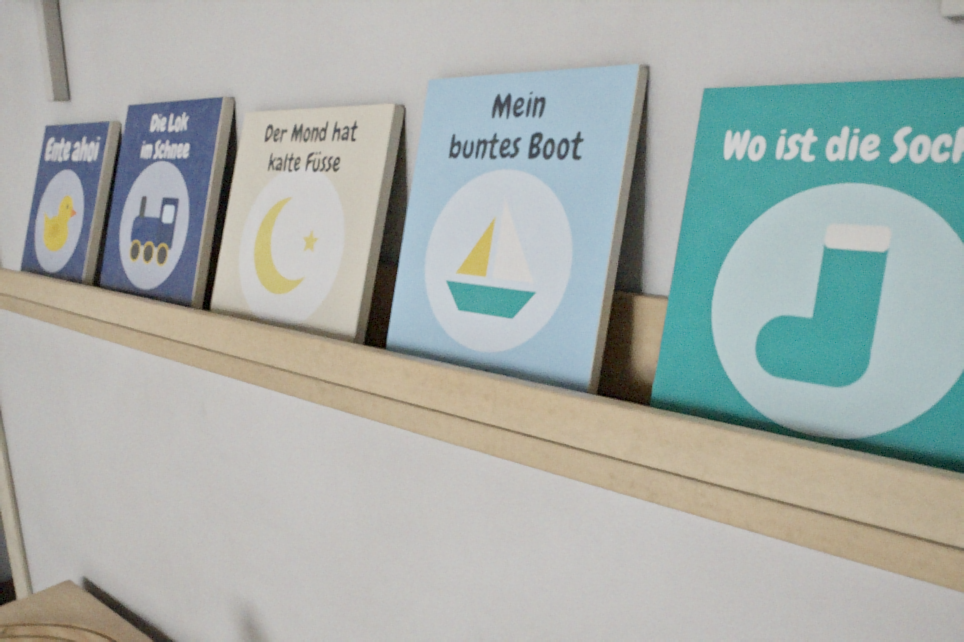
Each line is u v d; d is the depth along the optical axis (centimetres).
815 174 41.5
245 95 74.6
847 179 40.5
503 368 52.3
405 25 60.6
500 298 53.0
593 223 49.1
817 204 41.3
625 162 48.3
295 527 83.0
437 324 56.1
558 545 60.9
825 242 40.8
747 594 51.5
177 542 100.6
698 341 44.5
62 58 94.9
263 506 86.1
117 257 84.4
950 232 37.4
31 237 98.3
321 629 83.6
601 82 49.6
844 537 36.6
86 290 81.0
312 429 77.8
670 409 45.0
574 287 49.5
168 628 107.3
